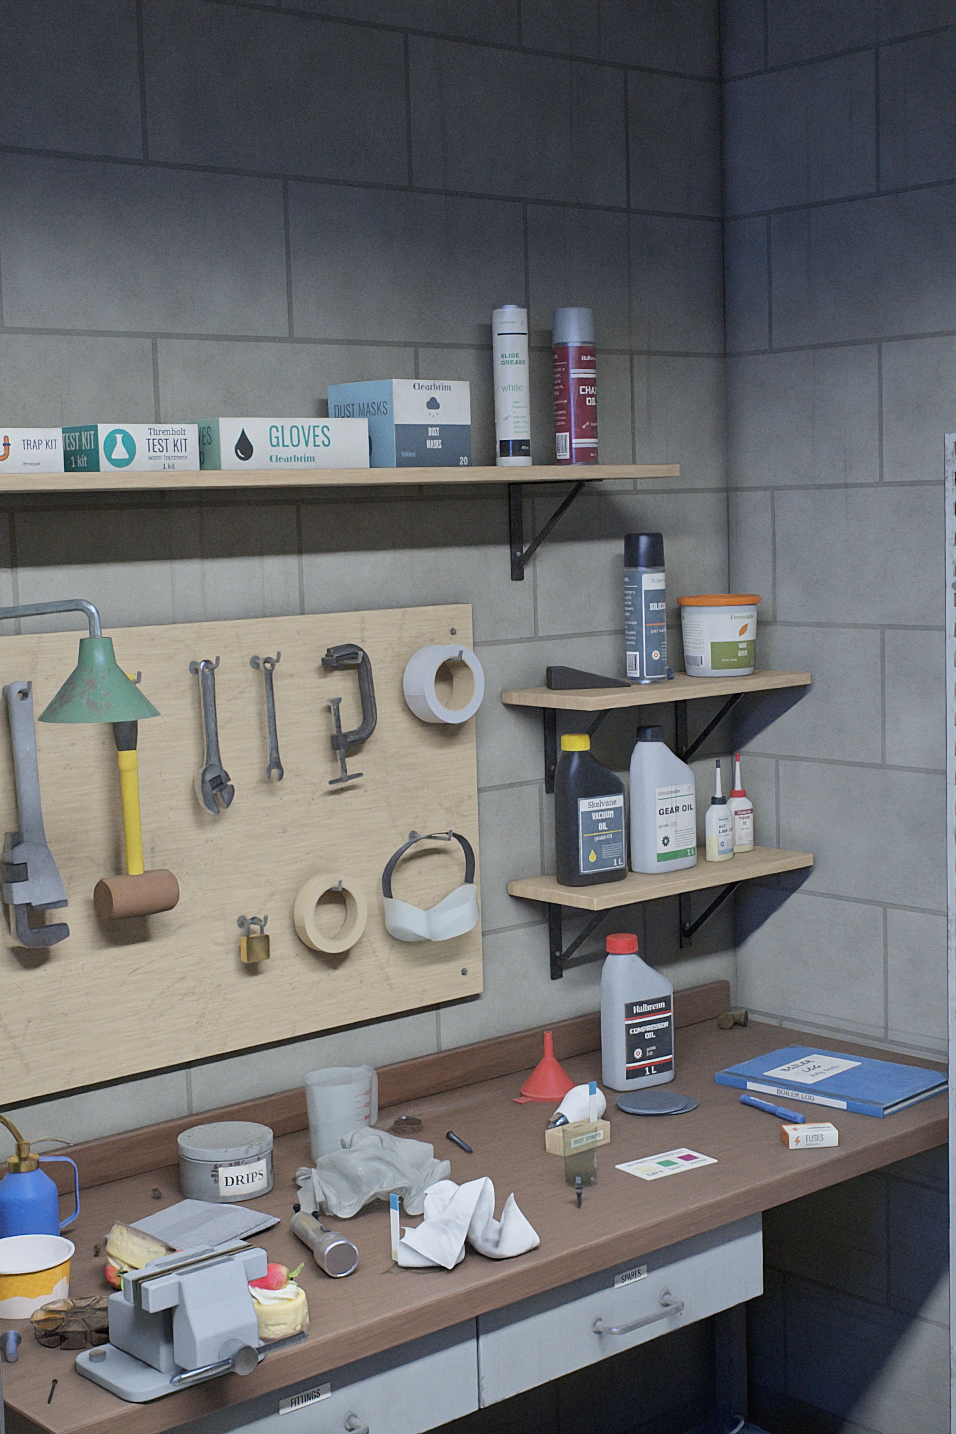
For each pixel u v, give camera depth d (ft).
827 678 11.061
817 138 10.775
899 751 10.742
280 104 9.363
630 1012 10.146
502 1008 10.598
